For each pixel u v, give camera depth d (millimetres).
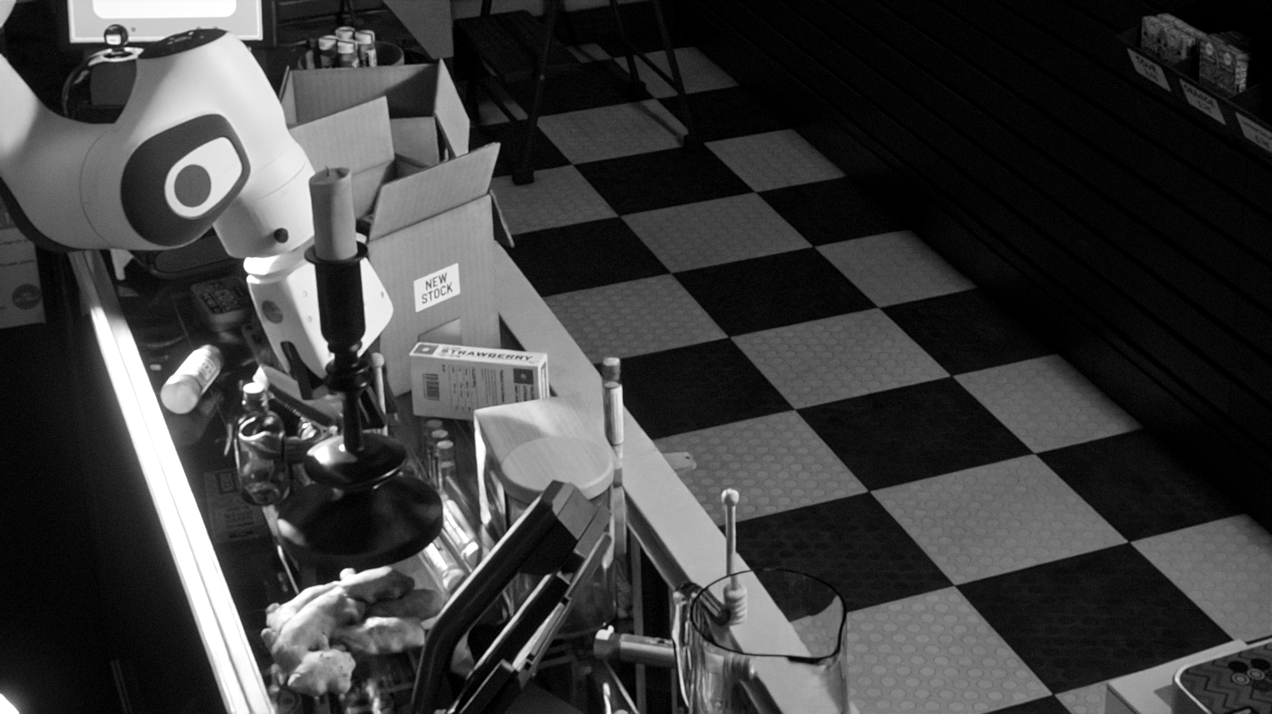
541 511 1498
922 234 4630
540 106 5331
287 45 2896
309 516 1819
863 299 4386
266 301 1834
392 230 2004
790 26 5109
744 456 3842
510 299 2237
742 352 4188
